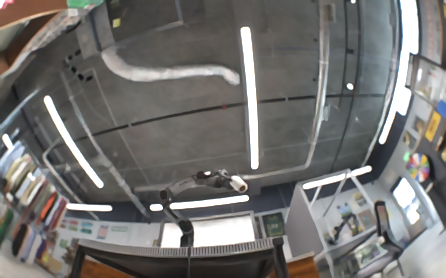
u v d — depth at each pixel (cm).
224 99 354.9
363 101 357.2
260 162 438.8
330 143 448.3
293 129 411.5
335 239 187.6
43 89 271.8
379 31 219.6
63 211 233.1
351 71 306.0
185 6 165.5
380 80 310.2
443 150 82.5
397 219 298.9
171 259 61.0
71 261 325.7
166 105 354.6
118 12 154.3
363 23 219.3
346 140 444.6
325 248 131.1
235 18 228.5
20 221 122.6
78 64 261.7
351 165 524.8
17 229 106.8
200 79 324.1
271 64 308.2
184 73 252.8
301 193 194.3
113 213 530.8
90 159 337.0
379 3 163.8
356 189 447.9
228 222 184.1
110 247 61.8
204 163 467.6
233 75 276.8
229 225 180.8
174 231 182.7
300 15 237.5
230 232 173.5
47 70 244.4
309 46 279.0
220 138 418.3
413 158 146.4
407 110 272.5
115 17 158.3
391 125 359.2
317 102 295.2
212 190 544.8
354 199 421.4
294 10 231.6
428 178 110.3
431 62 57.4
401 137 318.3
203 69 259.5
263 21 251.6
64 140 383.7
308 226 174.8
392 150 367.2
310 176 537.5
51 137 370.1
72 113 334.9
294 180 542.5
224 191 551.5
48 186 205.7
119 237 447.3
